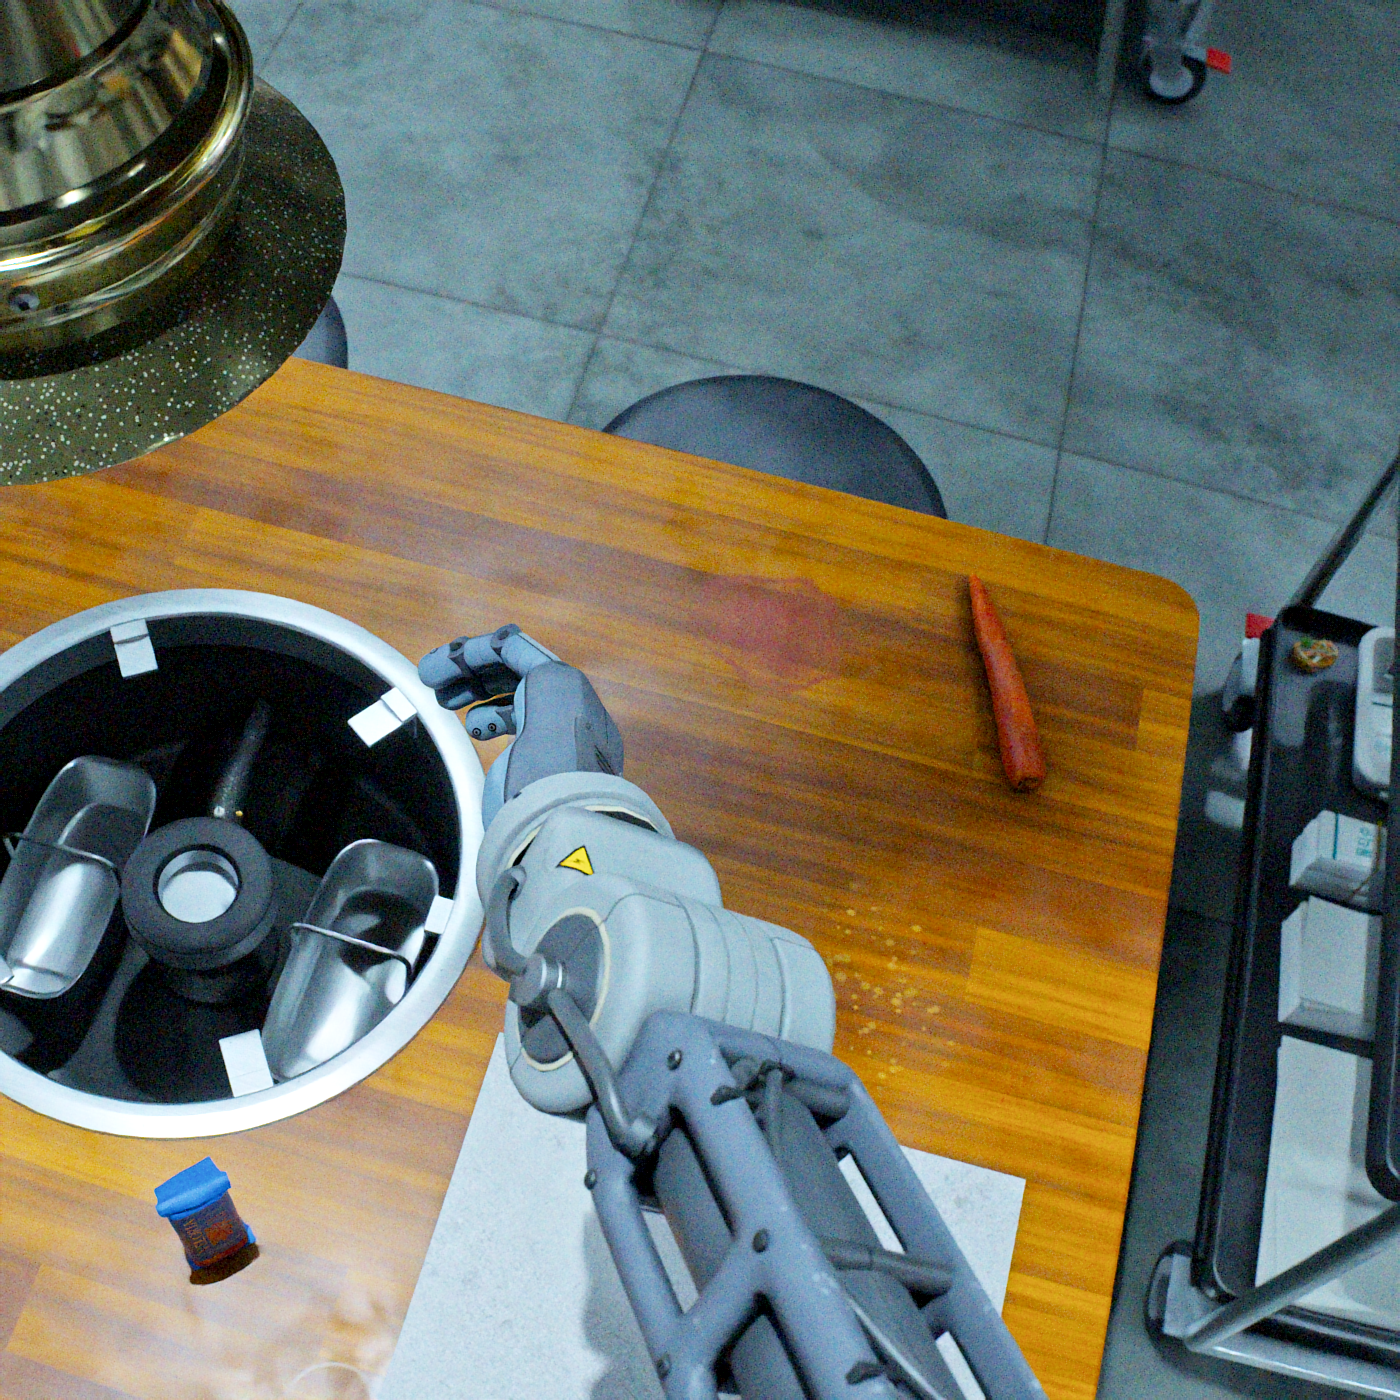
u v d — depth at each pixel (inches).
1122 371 90.55
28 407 24.02
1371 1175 47.65
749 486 50.25
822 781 45.40
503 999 42.19
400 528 49.24
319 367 52.21
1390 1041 48.80
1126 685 47.08
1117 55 103.91
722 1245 16.63
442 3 104.54
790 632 47.73
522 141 98.30
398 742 48.96
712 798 45.09
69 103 21.92
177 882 46.94
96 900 50.50
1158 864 44.33
